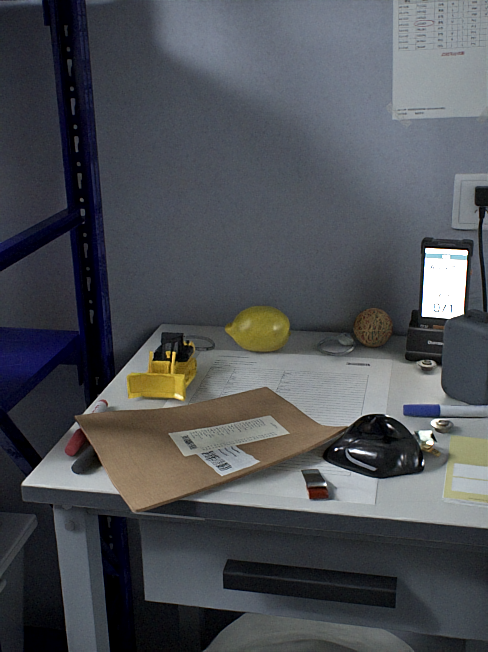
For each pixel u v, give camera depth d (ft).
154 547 3.439
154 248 4.802
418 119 4.283
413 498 3.074
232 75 4.395
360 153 4.396
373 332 4.360
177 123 4.536
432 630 3.303
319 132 4.402
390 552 3.225
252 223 4.637
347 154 4.411
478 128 4.240
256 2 4.253
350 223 4.529
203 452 3.390
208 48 4.374
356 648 5.093
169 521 3.382
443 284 4.207
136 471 3.260
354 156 4.407
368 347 4.471
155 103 4.524
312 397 3.896
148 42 4.425
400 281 4.579
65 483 3.226
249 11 4.273
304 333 4.688
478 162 4.294
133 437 3.454
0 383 4.152
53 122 4.674
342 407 3.790
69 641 3.582
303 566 3.325
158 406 3.846
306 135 4.421
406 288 4.586
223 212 4.650
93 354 4.873
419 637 5.314
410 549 3.203
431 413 3.658
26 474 4.061
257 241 4.666
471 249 4.110
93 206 4.467
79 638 3.566
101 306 4.654
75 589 3.483
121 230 4.806
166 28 4.383
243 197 4.599
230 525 3.248
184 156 4.589
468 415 3.655
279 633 5.077
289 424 3.612
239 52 4.349
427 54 4.169
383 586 3.205
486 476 3.171
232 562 3.364
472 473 3.193
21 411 5.350
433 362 4.175
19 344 4.647
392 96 4.270
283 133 4.441
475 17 4.074
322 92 4.333
